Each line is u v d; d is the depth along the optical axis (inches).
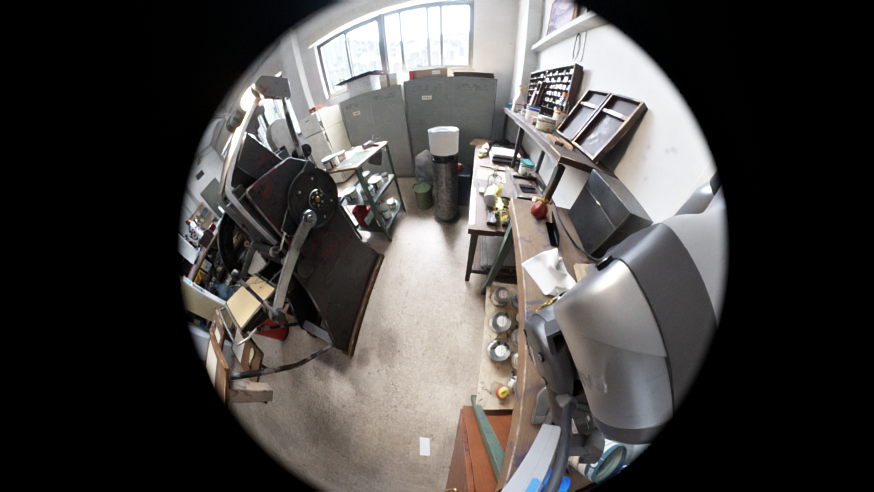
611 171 14.98
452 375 35.93
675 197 5.47
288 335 36.40
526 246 15.93
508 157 44.39
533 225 17.71
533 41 21.38
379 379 33.95
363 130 64.49
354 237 39.93
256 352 10.30
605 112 11.48
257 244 17.20
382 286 51.29
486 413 25.60
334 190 27.75
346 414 25.23
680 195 4.74
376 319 44.65
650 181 8.73
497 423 20.28
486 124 59.96
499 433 16.28
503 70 46.14
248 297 13.49
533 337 3.45
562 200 32.39
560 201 33.35
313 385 28.29
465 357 38.93
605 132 12.69
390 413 28.05
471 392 32.92
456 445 18.59
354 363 35.77
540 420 6.43
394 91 47.84
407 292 50.32
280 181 15.04
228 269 14.01
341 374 32.93
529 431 6.21
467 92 47.96
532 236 16.73
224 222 12.15
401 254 58.85
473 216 31.17
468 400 31.53
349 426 22.84
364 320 44.14
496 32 27.87
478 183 37.92
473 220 30.52
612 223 10.92
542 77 26.61
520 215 18.66
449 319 45.47
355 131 64.43
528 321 4.00
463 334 42.84
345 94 56.41
